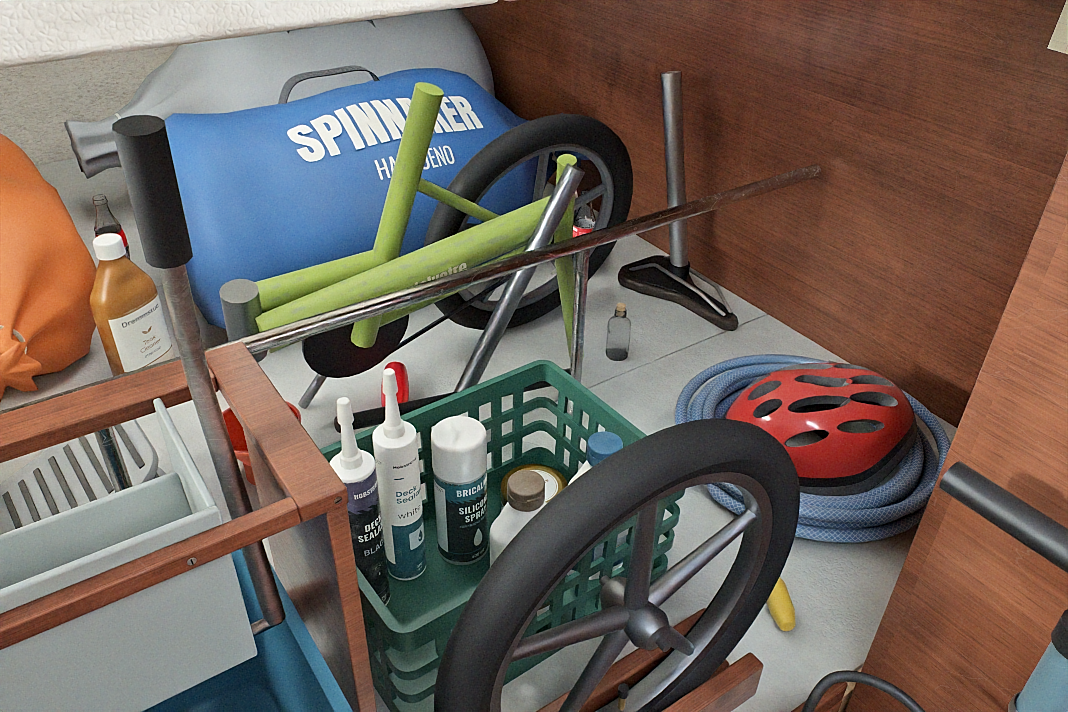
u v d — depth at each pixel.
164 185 0.490
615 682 0.879
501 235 1.106
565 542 0.615
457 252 1.083
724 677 0.886
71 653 0.537
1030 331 0.630
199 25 0.181
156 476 1.092
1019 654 0.727
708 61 1.511
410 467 0.947
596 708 0.878
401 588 1.034
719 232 1.623
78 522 0.582
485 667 0.630
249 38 1.683
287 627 0.715
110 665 0.560
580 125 1.276
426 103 1.029
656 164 1.712
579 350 1.241
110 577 0.516
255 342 0.924
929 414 1.257
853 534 1.090
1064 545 0.581
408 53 1.834
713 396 1.274
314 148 1.337
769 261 1.539
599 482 0.628
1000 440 0.679
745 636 0.994
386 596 1.006
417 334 1.340
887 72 1.233
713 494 1.156
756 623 1.009
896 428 1.150
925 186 1.239
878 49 1.233
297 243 1.324
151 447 1.044
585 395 1.071
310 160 1.328
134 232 1.786
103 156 1.685
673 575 0.775
